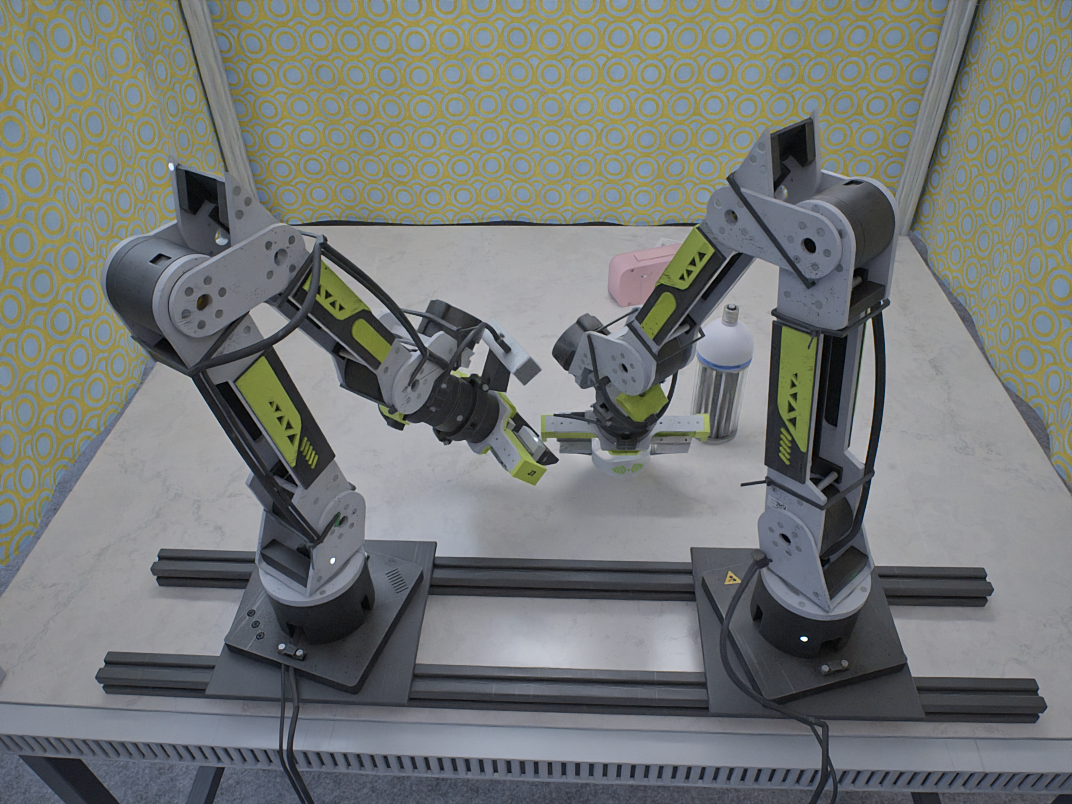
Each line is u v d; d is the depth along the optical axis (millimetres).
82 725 725
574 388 1084
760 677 690
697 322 708
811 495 616
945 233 1257
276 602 696
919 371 1096
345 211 1470
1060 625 779
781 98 1284
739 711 682
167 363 521
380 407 776
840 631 679
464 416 784
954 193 1224
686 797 1424
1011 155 1078
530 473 774
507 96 1317
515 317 1220
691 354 734
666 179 1383
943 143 1289
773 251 534
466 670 726
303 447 605
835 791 634
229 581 831
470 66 1282
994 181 1122
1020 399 2247
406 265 1348
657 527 891
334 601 695
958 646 765
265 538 699
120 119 1067
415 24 1232
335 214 1477
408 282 1306
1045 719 705
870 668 694
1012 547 856
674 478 949
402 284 1301
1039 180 991
